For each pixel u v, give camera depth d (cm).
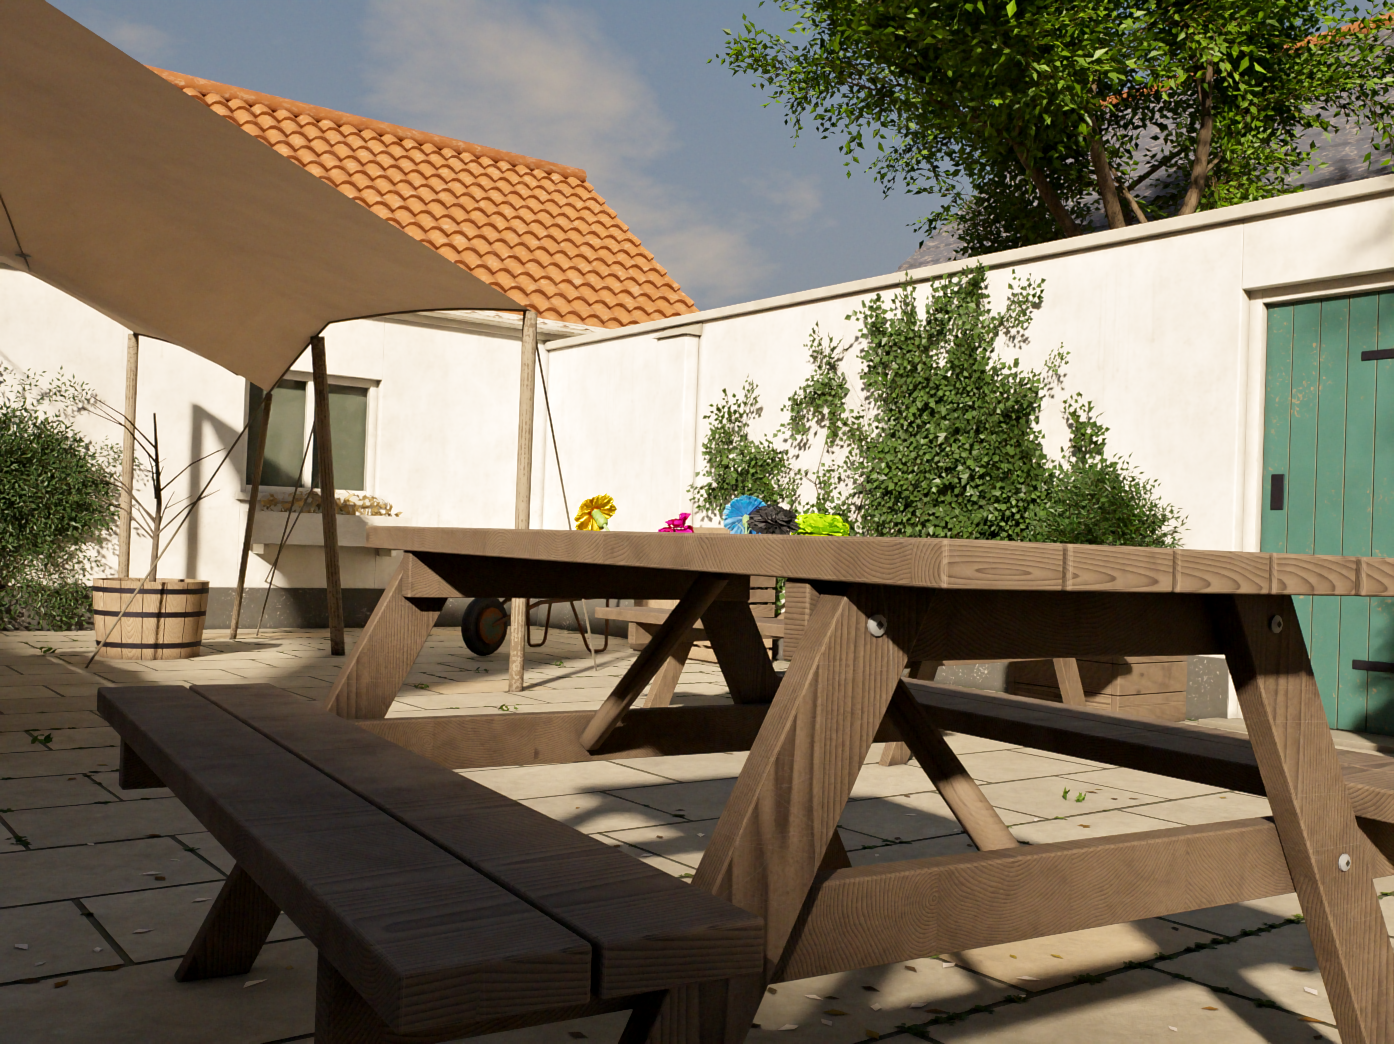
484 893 101.1
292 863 108.1
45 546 841.4
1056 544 112.7
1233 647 153.0
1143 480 627.4
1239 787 181.7
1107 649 144.6
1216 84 890.5
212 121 401.3
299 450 974.4
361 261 581.9
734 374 883.9
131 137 450.5
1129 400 635.3
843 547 117.5
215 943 210.2
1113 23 655.3
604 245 1265.5
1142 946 245.7
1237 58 881.3
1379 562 137.5
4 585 840.0
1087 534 579.3
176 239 589.4
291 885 105.8
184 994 202.4
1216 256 601.0
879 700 122.6
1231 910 273.4
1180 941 249.8
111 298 599.8
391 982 83.6
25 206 516.6
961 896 133.6
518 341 1066.8
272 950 225.0
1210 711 594.1
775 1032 195.5
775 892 116.5
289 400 969.4
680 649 541.9
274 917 215.0
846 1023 200.2
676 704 587.3
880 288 775.4
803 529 208.7
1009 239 926.6
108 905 247.9
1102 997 216.4
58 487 859.4
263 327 698.4
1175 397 615.2
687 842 317.3
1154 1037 199.1
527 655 804.2
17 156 489.4
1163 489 618.5
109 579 726.8
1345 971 161.4
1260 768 157.9
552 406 1075.7
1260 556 127.5
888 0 703.7
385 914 94.6
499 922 93.7
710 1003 113.1
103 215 547.7
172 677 620.8
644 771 414.4
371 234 519.3
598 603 1007.3
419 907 96.7
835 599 121.4
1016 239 940.2
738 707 257.4
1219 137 880.4
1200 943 248.4
